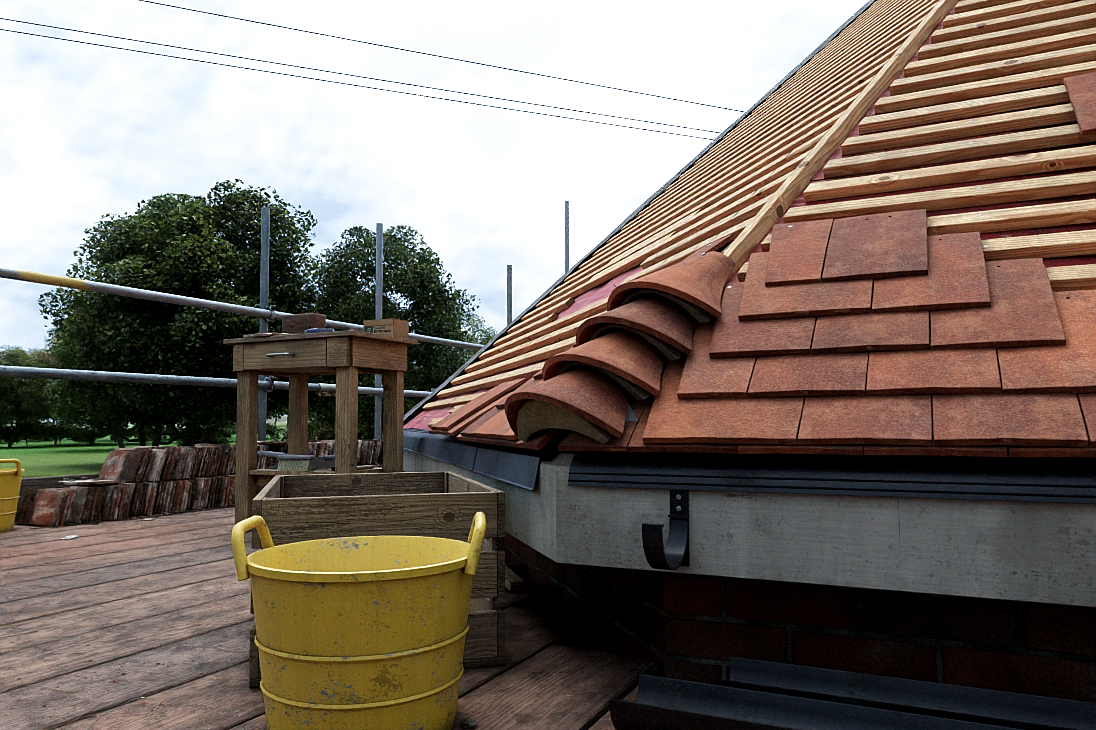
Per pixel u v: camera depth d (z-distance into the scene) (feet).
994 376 3.462
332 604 3.163
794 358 4.007
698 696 3.594
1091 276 3.981
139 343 154.118
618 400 4.127
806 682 3.819
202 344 161.178
